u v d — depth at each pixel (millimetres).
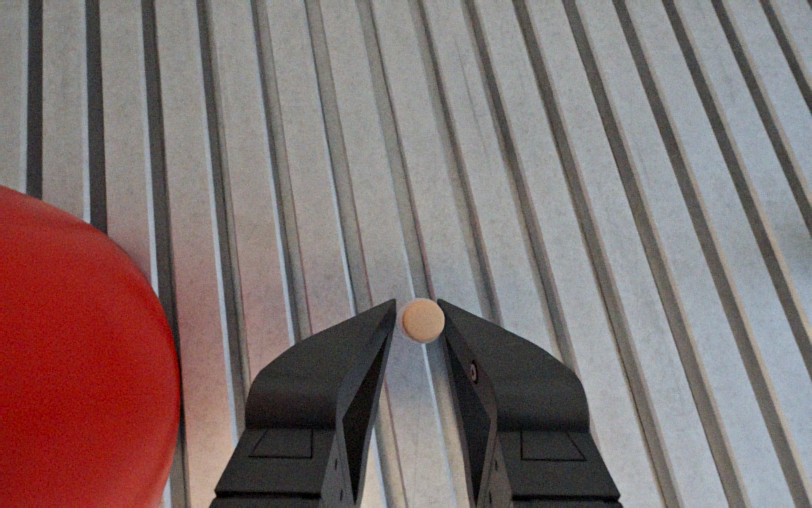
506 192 172
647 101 185
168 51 180
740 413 155
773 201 176
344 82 181
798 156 181
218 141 185
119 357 119
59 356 98
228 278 166
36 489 86
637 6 197
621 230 170
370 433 104
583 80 186
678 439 152
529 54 202
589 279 165
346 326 104
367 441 100
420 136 176
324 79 194
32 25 185
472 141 177
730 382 158
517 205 183
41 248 111
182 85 177
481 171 174
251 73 180
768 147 182
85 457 100
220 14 186
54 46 179
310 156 172
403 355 155
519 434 67
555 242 168
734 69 191
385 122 190
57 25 181
